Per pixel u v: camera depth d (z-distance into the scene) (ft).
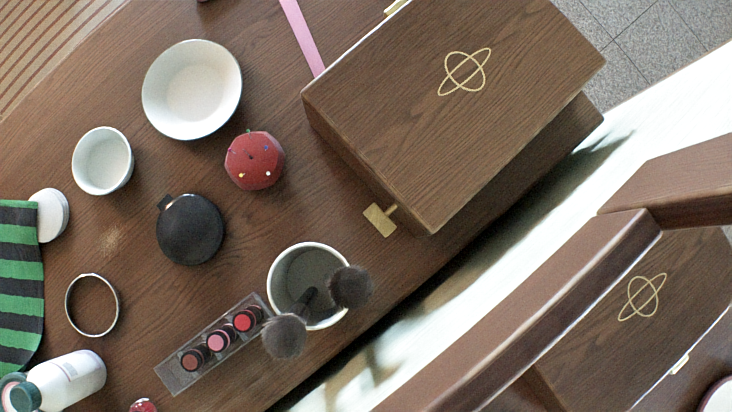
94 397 1.612
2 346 1.618
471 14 1.363
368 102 1.343
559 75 1.349
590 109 1.689
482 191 1.667
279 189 1.668
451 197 1.323
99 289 1.642
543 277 0.695
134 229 1.659
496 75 1.349
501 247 1.483
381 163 1.330
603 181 1.206
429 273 1.648
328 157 1.676
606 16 4.645
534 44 1.356
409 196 1.323
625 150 1.292
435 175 1.327
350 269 1.138
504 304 0.725
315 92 1.345
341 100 1.343
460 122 1.338
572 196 1.338
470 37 1.357
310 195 1.667
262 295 1.642
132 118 1.689
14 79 4.592
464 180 1.326
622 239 0.601
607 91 4.580
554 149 1.678
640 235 0.601
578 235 0.735
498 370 0.588
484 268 1.409
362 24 1.713
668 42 4.628
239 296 1.641
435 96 1.344
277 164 1.590
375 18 1.715
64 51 4.611
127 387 1.616
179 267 1.649
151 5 1.723
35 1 4.665
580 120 1.686
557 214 1.297
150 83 1.629
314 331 1.632
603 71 4.597
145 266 1.649
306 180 1.670
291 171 1.673
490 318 0.717
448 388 0.594
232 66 1.631
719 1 4.679
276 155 1.585
